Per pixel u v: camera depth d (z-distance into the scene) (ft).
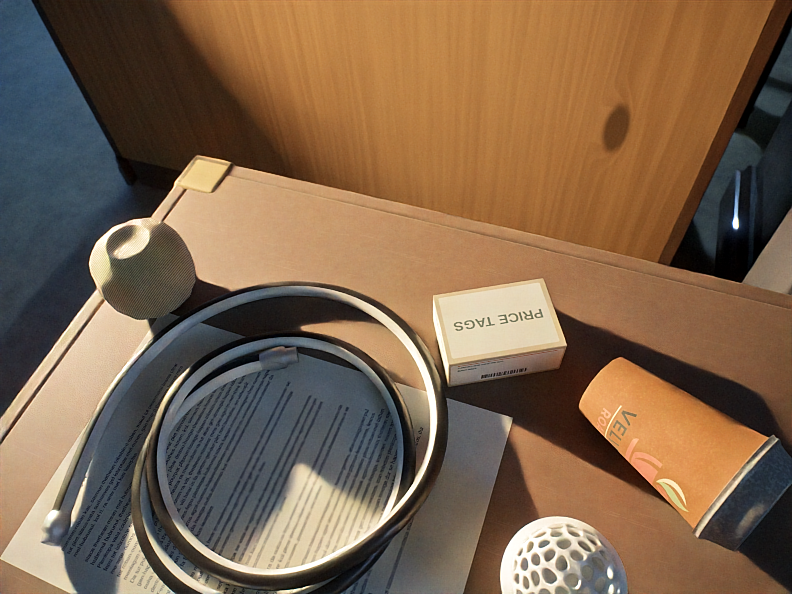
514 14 2.670
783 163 3.417
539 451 1.395
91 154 5.179
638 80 2.712
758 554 1.240
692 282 1.637
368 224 1.813
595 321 1.583
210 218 1.862
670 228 3.331
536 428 1.427
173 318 1.658
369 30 2.995
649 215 3.311
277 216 1.851
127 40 3.618
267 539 1.314
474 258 1.721
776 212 3.336
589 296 1.628
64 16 3.634
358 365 1.511
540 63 2.817
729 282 1.629
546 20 2.641
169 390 1.444
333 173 3.947
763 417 1.409
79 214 4.777
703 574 1.226
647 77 2.685
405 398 1.487
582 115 2.961
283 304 1.666
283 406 1.492
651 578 1.228
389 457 1.405
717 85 2.598
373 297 1.663
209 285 1.716
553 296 1.634
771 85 5.235
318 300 1.667
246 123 3.851
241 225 1.839
